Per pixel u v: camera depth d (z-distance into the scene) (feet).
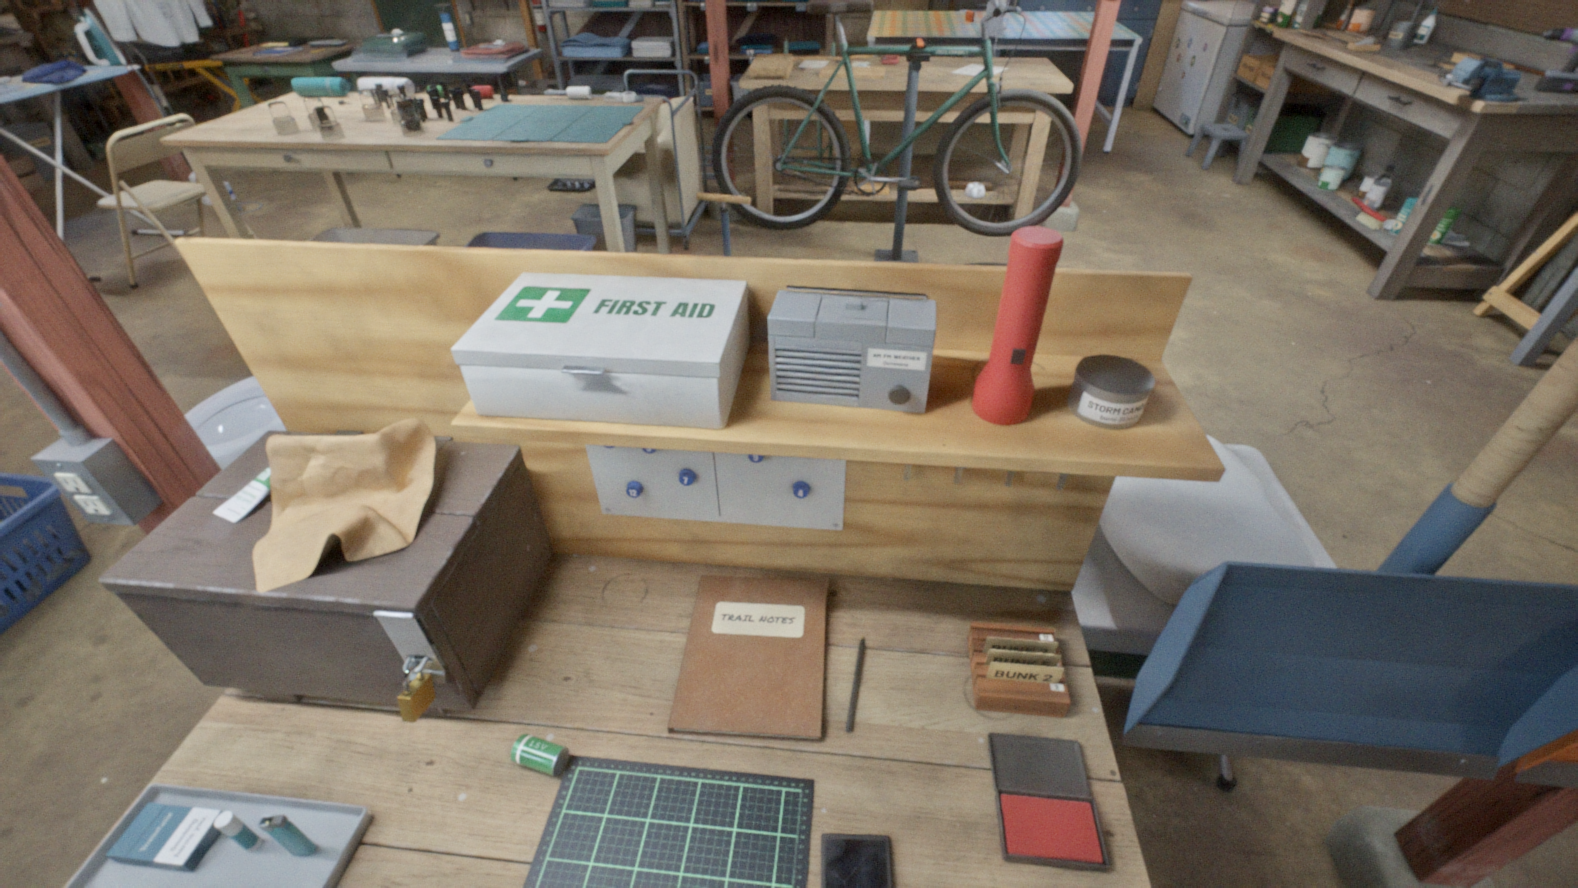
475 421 2.287
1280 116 15.438
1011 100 9.825
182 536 2.610
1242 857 4.711
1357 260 12.188
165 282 11.936
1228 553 4.257
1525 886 4.559
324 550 2.547
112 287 11.802
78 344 2.765
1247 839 4.799
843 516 3.230
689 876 2.417
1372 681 2.658
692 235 13.358
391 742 2.818
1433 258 10.837
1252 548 4.287
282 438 2.588
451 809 2.609
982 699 2.847
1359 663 2.611
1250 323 10.466
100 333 2.843
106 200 11.098
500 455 2.970
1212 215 13.921
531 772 2.717
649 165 11.196
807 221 11.209
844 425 2.251
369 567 2.481
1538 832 3.724
